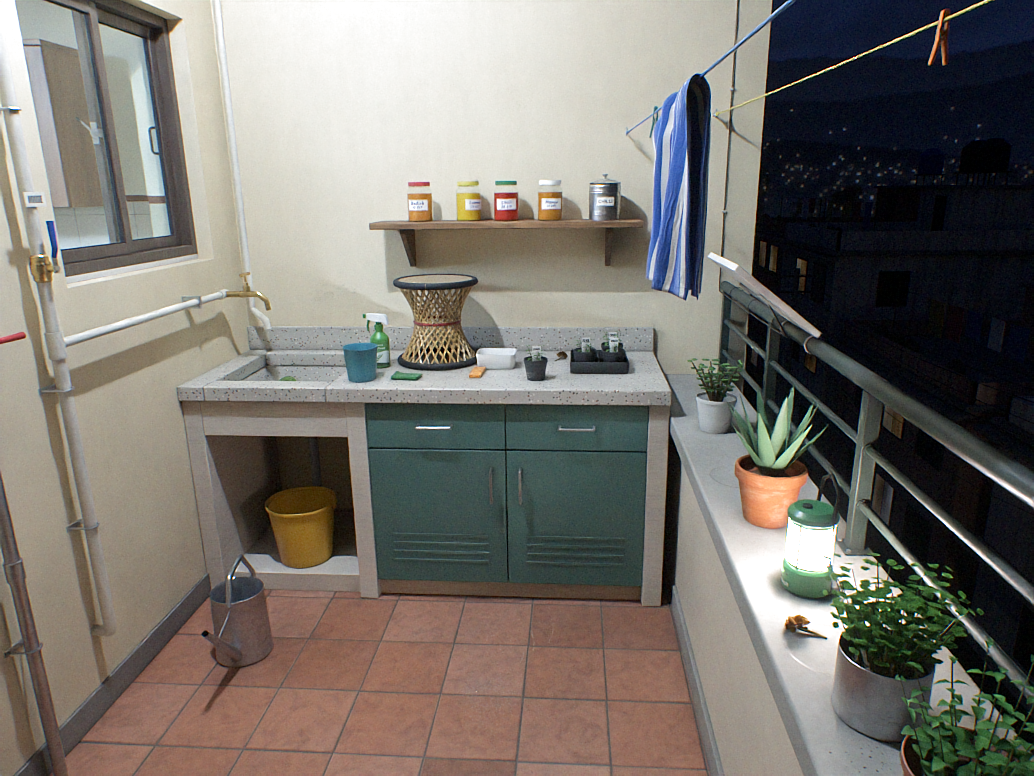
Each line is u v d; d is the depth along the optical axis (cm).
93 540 202.0
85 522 200.2
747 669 156.7
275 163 290.8
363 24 274.3
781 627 128.6
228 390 252.6
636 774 190.5
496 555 265.6
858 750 100.5
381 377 262.7
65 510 199.2
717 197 282.5
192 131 267.2
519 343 301.6
